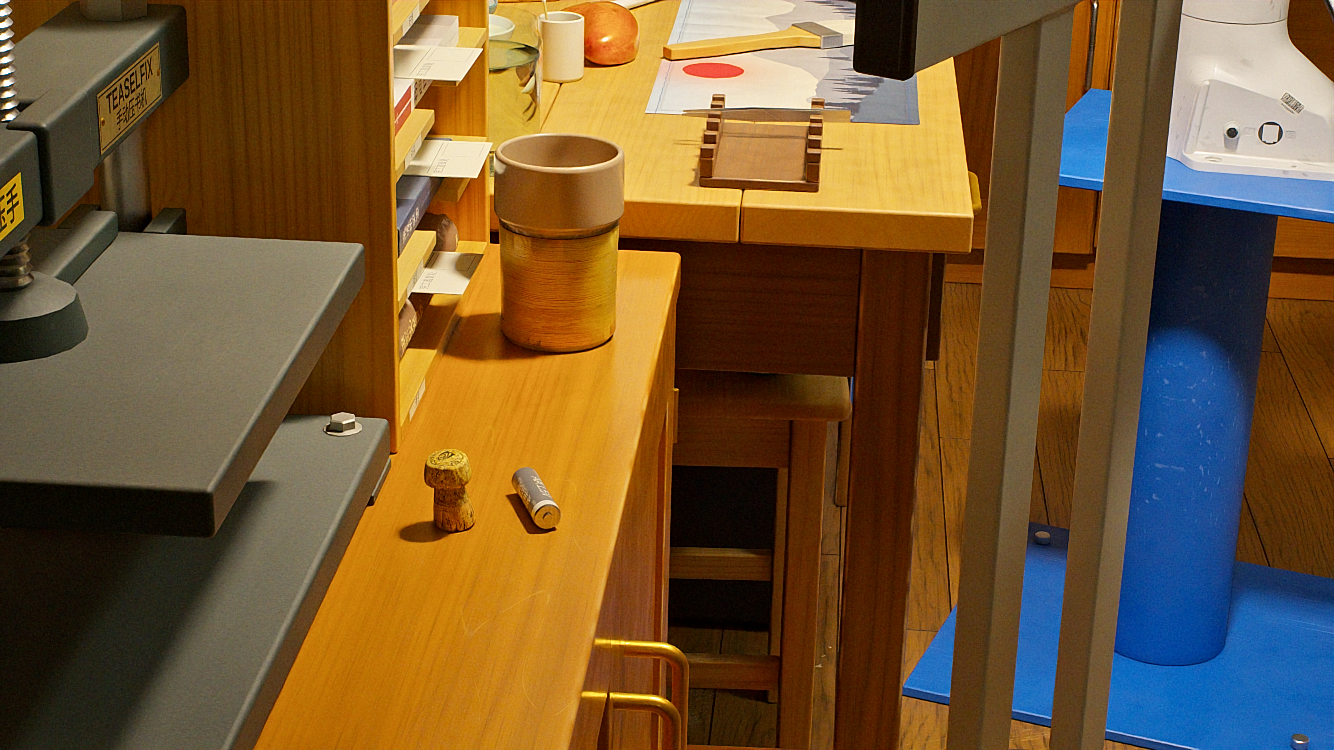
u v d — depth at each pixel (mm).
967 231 1644
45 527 925
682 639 2634
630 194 1663
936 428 3205
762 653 2609
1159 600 2552
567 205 1419
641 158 1744
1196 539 2522
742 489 2587
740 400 2112
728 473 2582
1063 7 1104
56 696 999
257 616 1069
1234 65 2341
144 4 1181
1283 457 3143
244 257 1164
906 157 1763
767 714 2486
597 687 1181
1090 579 1333
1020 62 1102
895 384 1717
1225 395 2464
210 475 926
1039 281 1160
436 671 1088
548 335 1454
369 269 1274
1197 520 2514
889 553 1768
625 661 1355
